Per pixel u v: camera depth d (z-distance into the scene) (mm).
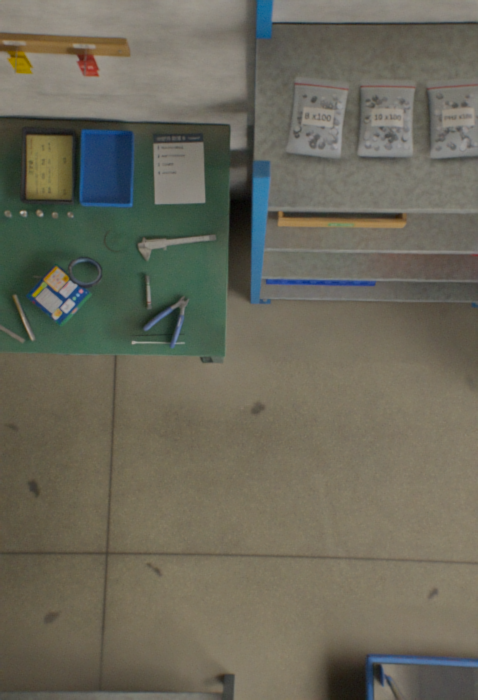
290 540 3094
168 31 1889
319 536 3095
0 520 3103
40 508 3107
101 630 3063
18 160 2419
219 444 3130
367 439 3131
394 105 1781
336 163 1801
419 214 2218
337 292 3046
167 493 3112
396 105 1781
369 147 1784
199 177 2413
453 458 3124
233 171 2875
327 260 2632
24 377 3156
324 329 3174
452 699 2876
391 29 1830
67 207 2405
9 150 2422
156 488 3113
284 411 3142
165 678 3046
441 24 1844
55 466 3122
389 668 2886
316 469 3120
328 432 3134
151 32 1896
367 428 3135
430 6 1769
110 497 3110
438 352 3164
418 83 1818
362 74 1820
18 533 3098
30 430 3136
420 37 1828
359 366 3159
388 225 2182
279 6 1771
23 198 2402
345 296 3045
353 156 1802
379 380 3154
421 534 3096
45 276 2347
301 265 2631
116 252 2392
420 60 1823
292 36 1829
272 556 3088
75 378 3156
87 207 2405
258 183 1609
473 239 2211
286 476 3117
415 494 3111
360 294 3045
